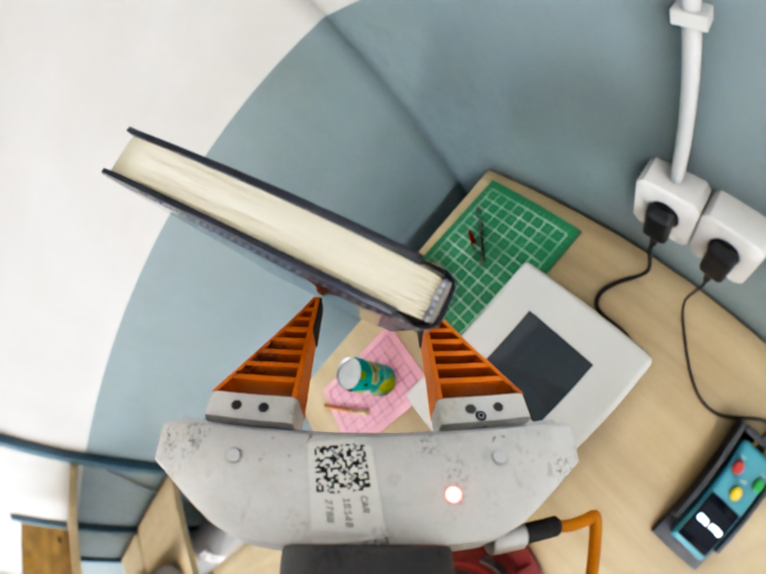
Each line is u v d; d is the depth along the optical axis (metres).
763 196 0.139
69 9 0.206
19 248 0.361
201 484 0.080
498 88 0.371
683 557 0.193
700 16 0.078
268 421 0.108
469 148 0.643
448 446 0.098
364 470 0.090
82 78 0.299
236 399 0.114
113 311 0.573
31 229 0.366
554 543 0.326
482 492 0.084
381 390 0.570
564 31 0.202
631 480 0.302
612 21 0.152
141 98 0.390
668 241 0.330
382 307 0.086
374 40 0.461
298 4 0.428
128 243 0.523
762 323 0.223
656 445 0.299
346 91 0.594
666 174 0.231
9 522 0.551
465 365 0.136
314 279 0.089
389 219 0.874
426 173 0.843
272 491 0.082
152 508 1.008
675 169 0.210
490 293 0.552
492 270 0.565
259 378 0.125
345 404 0.660
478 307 0.557
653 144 0.232
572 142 0.353
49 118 0.296
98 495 0.835
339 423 0.651
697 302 0.321
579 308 0.306
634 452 0.316
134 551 1.077
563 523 0.081
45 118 0.290
